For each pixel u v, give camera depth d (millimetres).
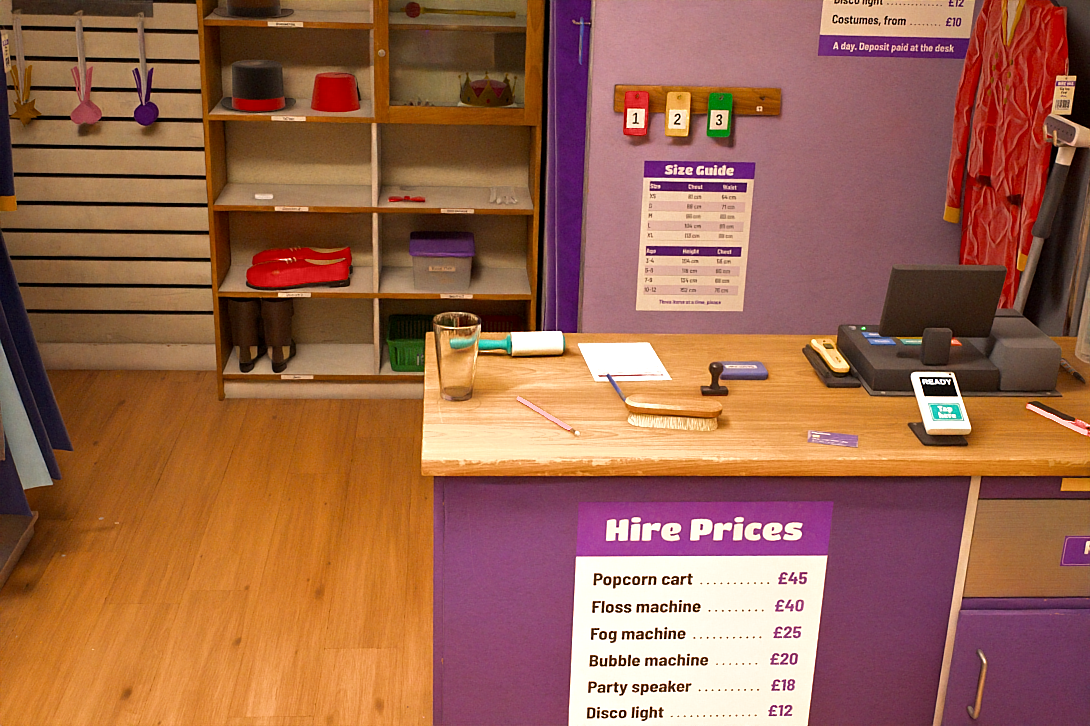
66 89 4747
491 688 2473
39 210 4875
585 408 2506
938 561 2441
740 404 2547
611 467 2307
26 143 4789
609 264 3797
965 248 3651
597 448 2341
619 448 2344
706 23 3583
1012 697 2531
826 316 3893
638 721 2518
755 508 2379
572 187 4381
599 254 3785
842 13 3597
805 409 2534
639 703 2504
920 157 3748
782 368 2731
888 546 2424
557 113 4328
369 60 4778
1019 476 2392
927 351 2608
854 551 2423
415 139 4885
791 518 2391
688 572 2415
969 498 2401
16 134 4776
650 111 3641
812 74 3649
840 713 2541
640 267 3805
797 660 2494
